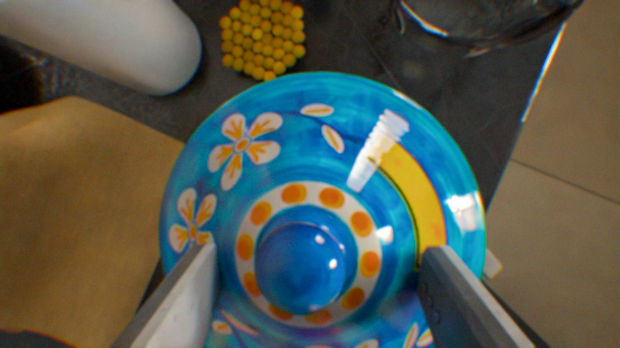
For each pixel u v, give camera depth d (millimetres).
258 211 112
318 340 117
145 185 259
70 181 259
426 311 112
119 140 266
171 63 224
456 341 87
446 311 94
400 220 117
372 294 111
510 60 244
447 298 94
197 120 263
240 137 138
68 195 260
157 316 80
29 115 246
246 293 114
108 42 173
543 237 1054
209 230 128
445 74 248
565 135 1052
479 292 90
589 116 1046
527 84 242
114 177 266
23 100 276
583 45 1050
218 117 149
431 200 129
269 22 241
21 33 145
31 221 249
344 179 114
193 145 150
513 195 1063
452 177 138
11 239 244
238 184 123
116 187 265
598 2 1048
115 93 269
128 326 77
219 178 133
